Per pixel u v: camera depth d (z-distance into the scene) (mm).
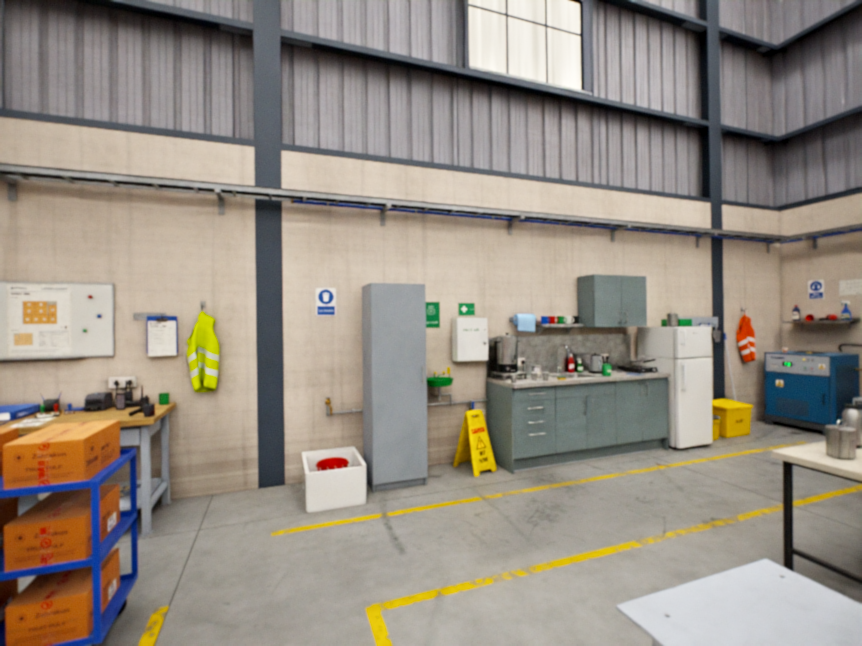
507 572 2562
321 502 3440
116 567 2178
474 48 4955
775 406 5999
